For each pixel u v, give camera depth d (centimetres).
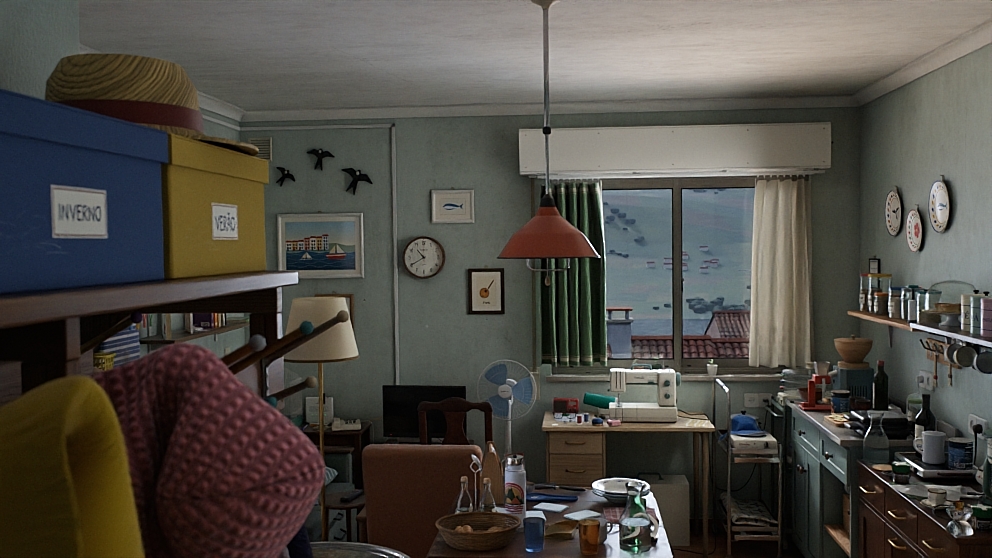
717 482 569.5
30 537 54.0
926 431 389.0
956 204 413.7
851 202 555.7
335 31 370.2
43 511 53.8
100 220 82.8
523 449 578.8
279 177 584.7
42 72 122.8
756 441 508.4
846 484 415.0
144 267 90.8
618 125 565.5
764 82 502.6
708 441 519.1
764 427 557.9
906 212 476.8
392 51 409.8
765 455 566.3
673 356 576.6
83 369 128.8
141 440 68.8
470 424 581.0
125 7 329.3
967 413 404.0
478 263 576.3
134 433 68.8
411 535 401.5
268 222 586.6
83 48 389.7
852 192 555.4
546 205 319.3
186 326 474.9
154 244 93.0
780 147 541.8
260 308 126.9
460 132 573.8
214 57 417.9
